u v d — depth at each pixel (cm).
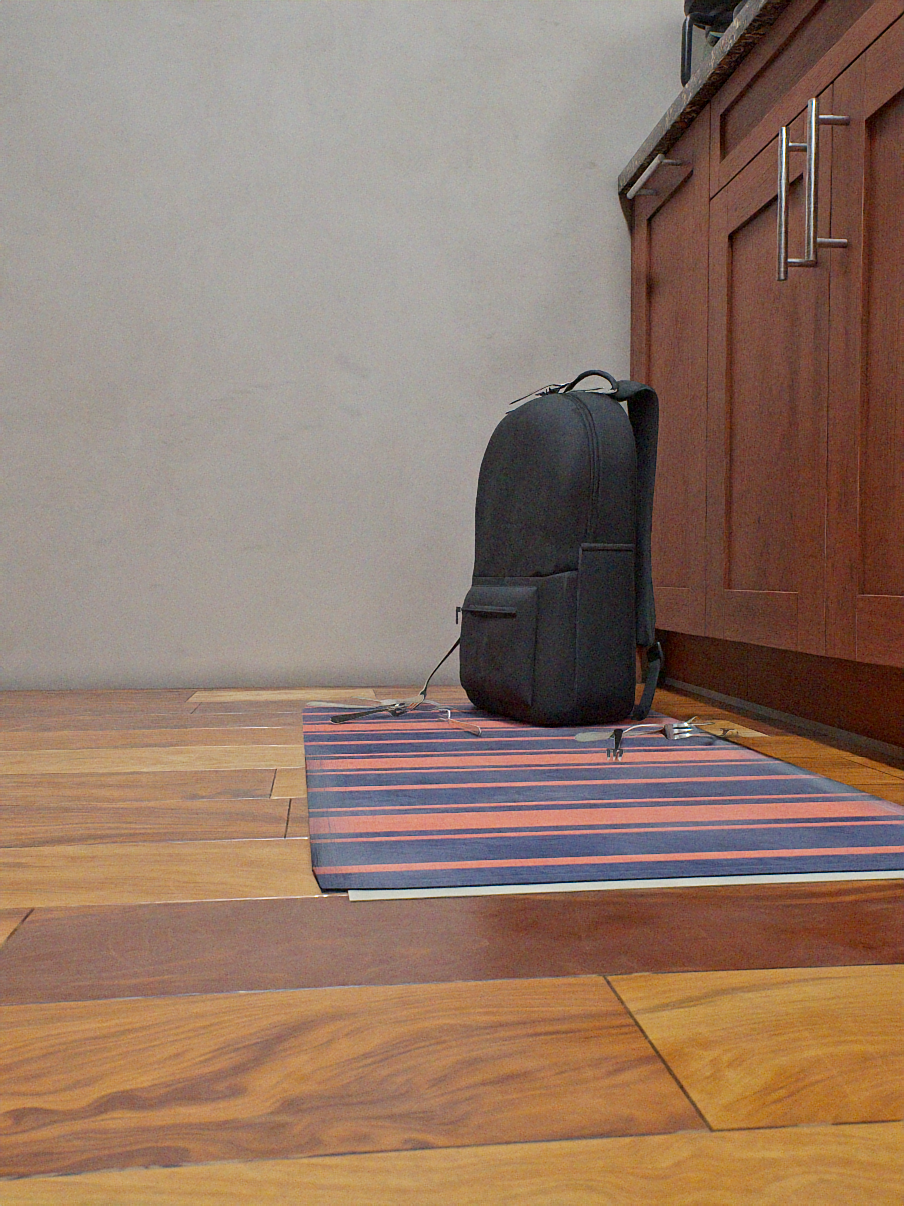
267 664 190.9
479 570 154.0
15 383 184.7
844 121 115.9
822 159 122.2
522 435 144.1
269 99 188.7
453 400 193.8
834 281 119.2
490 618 143.6
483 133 193.4
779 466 135.1
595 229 196.2
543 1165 36.8
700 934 60.2
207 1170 36.6
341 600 192.3
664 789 99.0
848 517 115.9
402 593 193.6
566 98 195.0
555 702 136.1
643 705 141.2
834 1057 45.1
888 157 109.7
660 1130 39.1
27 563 185.6
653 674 141.4
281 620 191.1
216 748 123.8
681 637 189.3
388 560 193.1
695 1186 35.6
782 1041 46.6
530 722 143.1
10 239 184.0
